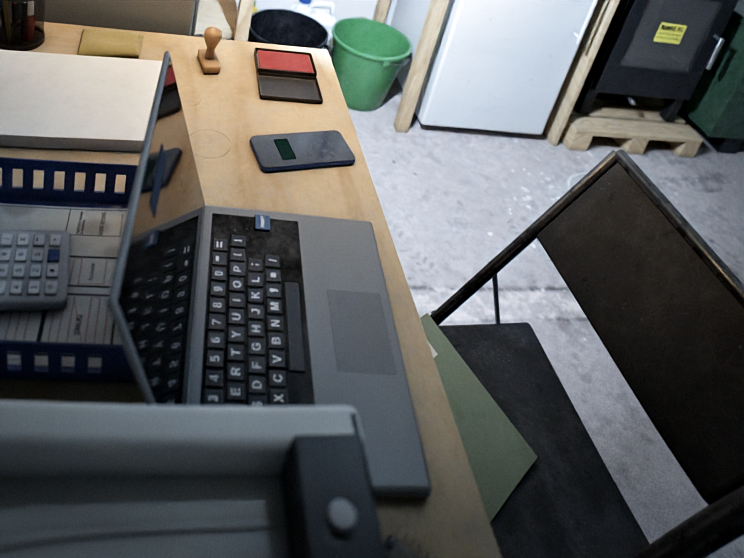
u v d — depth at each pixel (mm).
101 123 920
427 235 1972
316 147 982
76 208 793
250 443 380
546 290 1862
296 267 763
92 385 606
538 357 1105
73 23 1216
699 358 802
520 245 1098
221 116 1020
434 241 1955
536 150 2499
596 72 2537
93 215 788
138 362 464
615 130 2558
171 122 686
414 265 1854
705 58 2548
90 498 360
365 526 350
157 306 536
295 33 2561
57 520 348
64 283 682
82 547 341
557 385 1059
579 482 918
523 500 881
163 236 589
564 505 886
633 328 884
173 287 599
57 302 660
